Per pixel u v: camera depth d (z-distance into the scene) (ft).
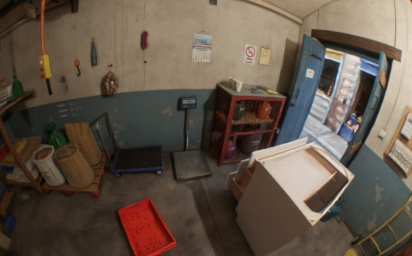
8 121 3.750
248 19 4.996
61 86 4.486
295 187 3.071
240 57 5.938
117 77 5.169
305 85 5.722
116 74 5.093
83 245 2.954
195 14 4.559
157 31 4.632
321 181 3.150
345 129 9.993
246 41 5.565
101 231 3.633
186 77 5.932
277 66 6.548
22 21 1.908
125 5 3.713
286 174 3.485
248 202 3.849
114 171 5.570
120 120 6.172
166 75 5.682
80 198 4.519
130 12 3.933
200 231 4.240
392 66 1.491
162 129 6.976
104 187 5.296
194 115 6.993
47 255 1.956
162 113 6.537
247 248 3.643
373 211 2.240
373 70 5.632
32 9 1.825
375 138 2.713
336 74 16.517
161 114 6.551
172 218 4.604
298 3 4.034
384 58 1.484
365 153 3.162
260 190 3.321
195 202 5.277
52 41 3.331
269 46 5.869
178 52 5.286
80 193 4.721
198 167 6.605
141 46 4.794
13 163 2.973
